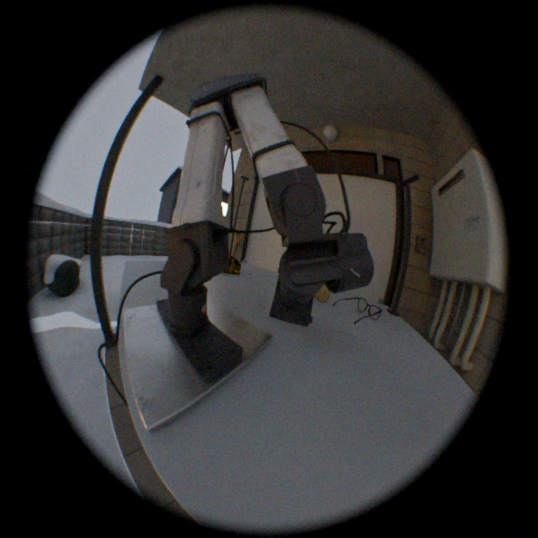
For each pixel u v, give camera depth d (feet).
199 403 0.256
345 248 0.423
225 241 0.560
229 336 0.601
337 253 0.388
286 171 0.352
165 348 0.377
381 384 0.343
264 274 2.736
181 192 0.398
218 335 0.541
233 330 0.660
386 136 1.710
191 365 0.340
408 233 1.229
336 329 0.913
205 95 0.263
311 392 0.373
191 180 0.394
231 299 1.150
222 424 0.215
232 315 0.815
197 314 0.495
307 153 3.214
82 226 2.967
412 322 1.813
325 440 0.178
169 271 0.385
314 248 0.444
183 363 0.353
